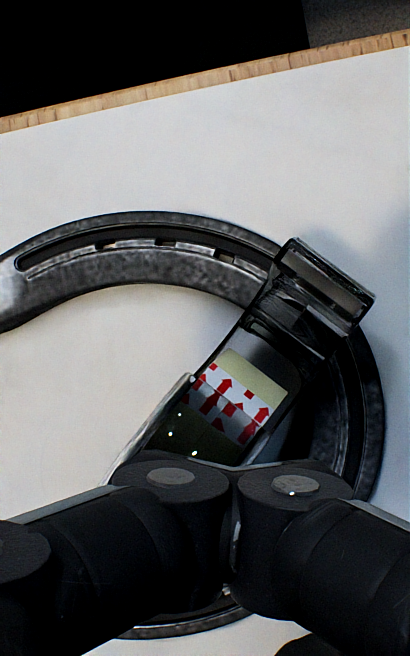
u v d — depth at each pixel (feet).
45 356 0.938
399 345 0.896
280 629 0.904
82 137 0.938
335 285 0.705
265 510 0.387
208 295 0.919
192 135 0.924
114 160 0.933
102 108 0.940
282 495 0.397
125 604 0.349
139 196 0.929
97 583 0.339
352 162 0.904
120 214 0.905
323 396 0.878
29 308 0.914
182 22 3.363
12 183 0.946
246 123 0.918
